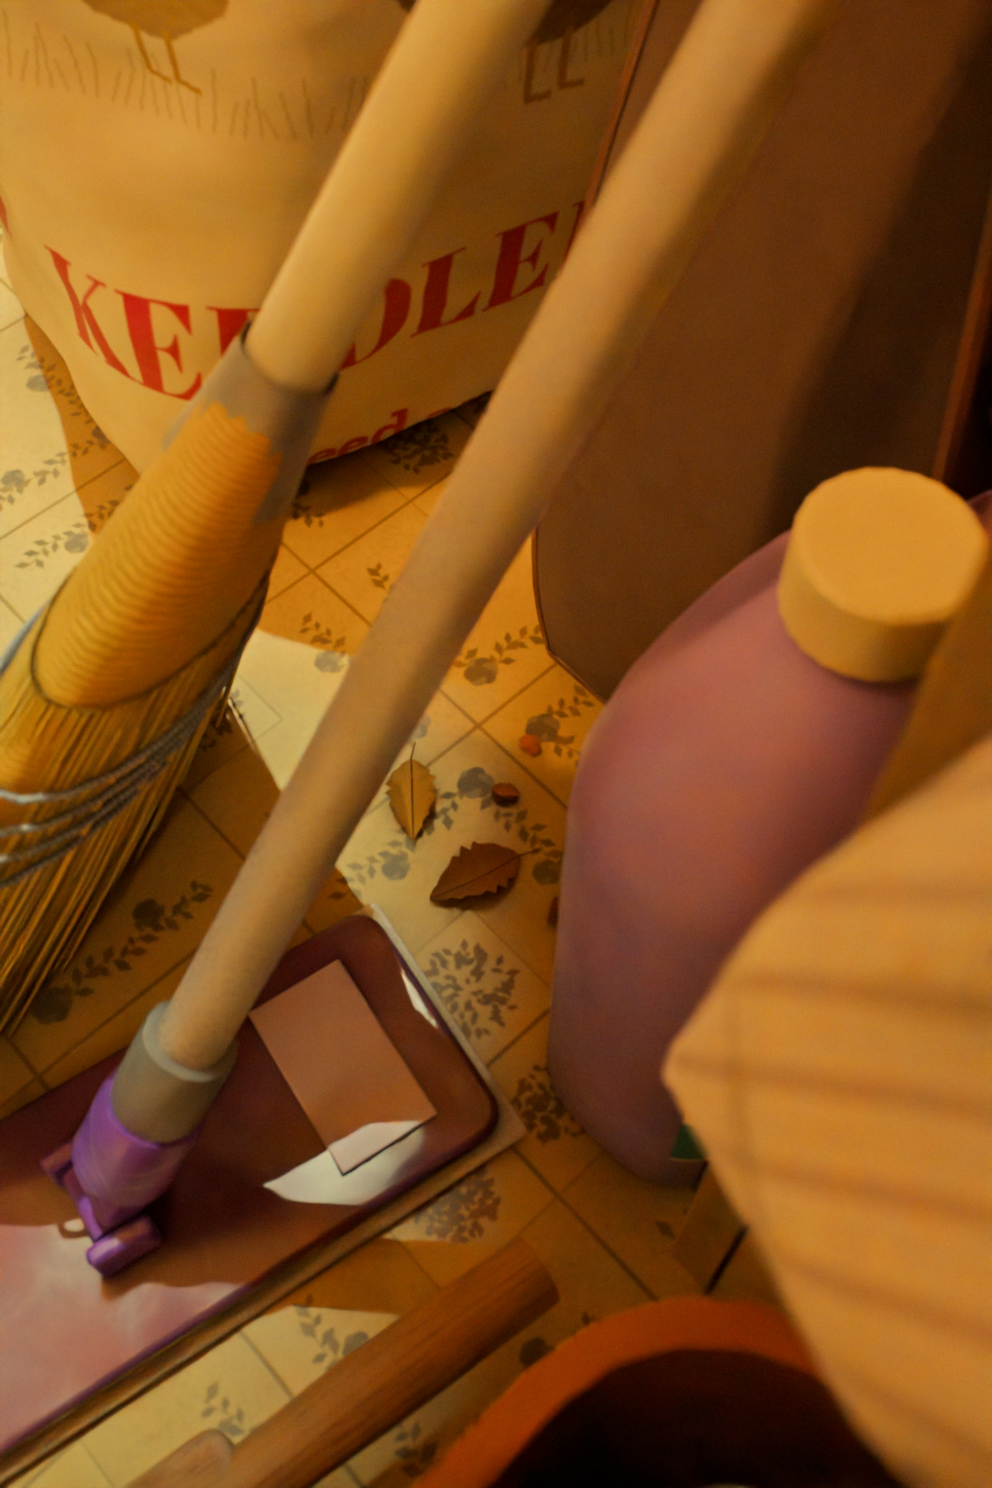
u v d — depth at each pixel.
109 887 0.544
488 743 0.649
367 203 0.326
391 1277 0.535
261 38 0.504
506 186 0.607
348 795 0.383
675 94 0.278
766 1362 0.292
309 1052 0.556
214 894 0.611
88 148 0.558
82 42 0.530
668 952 0.387
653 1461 0.362
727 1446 0.343
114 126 0.550
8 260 0.736
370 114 0.316
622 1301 0.532
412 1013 0.567
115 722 0.412
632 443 0.509
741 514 0.487
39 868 0.443
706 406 0.471
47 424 0.741
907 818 0.144
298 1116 0.546
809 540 0.339
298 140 0.539
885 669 0.345
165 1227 0.525
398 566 0.698
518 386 0.315
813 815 0.359
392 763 0.383
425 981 0.586
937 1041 0.137
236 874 0.616
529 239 0.645
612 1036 0.464
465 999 0.589
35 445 0.734
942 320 0.390
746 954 0.176
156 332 0.608
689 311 0.448
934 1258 0.143
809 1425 0.307
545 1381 0.286
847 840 0.360
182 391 0.630
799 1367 0.288
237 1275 0.517
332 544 0.704
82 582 0.395
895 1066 0.145
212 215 0.563
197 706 0.457
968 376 0.397
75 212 0.583
